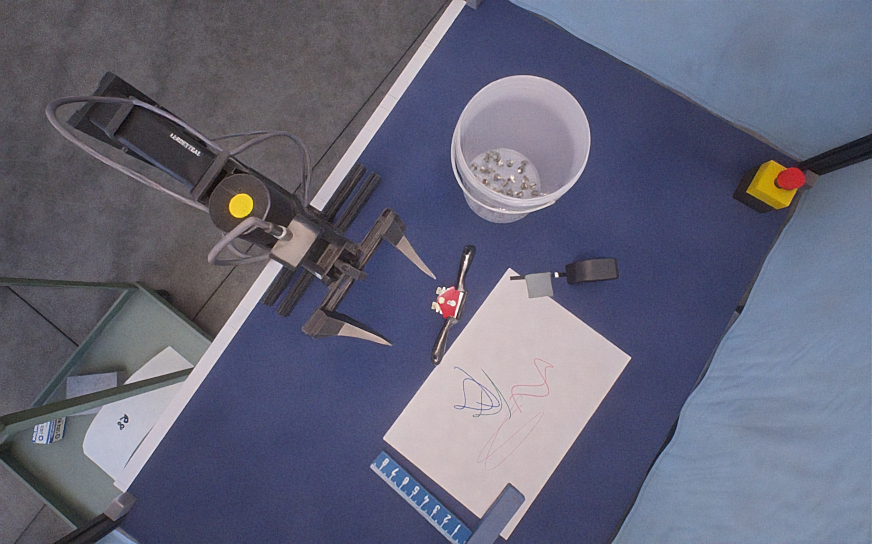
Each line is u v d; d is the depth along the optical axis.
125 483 0.624
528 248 0.660
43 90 1.598
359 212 0.674
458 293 0.637
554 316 0.643
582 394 0.626
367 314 0.650
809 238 0.590
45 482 1.270
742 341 0.591
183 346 1.321
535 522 0.602
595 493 0.606
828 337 0.471
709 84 0.643
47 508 1.379
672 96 0.692
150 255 1.495
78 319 1.467
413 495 0.601
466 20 0.719
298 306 0.654
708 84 0.645
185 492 0.618
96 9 1.643
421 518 0.606
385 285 0.656
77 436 1.288
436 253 0.662
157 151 0.390
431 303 0.651
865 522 0.340
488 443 0.619
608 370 0.630
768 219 0.659
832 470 0.381
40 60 1.616
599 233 0.661
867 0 0.433
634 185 0.671
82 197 1.532
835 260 0.525
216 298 1.468
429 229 0.668
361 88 1.571
